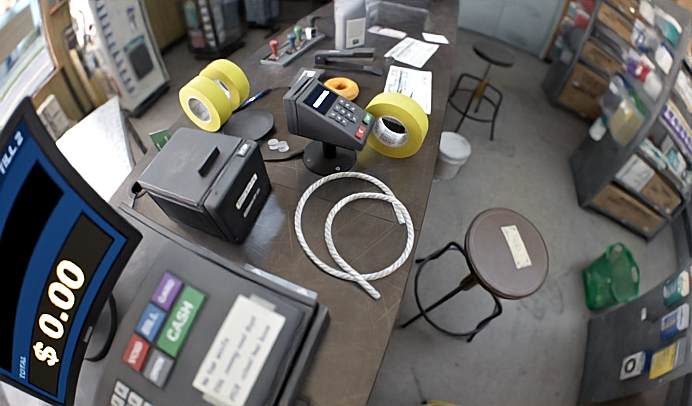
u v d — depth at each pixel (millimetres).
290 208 529
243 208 450
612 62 1778
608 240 1626
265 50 910
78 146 924
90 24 1200
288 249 481
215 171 403
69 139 961
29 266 138
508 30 3451
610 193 1548
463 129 2208
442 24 1172
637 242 1610
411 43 980
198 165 409
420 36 1039
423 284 1457
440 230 1651
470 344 1265
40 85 1336
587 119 2614
